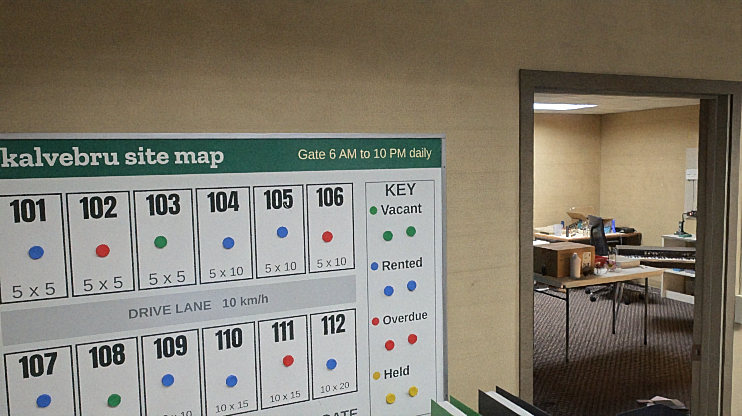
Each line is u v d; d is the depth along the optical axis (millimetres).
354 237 1614
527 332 1888
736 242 2275
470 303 1802
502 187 1820
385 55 1628
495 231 1821
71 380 1351
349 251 1611
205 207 1446
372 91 1620
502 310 1853
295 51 1524
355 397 1650
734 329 2322
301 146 1535
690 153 7297
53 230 1315
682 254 6171
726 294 2274
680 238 7034
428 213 1704
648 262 6120
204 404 1479
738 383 2356
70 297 1338
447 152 1731
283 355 1555
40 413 1330
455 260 1769
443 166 1706
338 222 1592
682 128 7404
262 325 1526
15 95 1278
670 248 6350
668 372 4820
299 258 1554
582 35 1907
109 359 1381
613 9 1952
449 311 1773
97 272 1357
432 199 1706
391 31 1631
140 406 1417
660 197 7760
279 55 1508
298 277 1557
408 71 1661
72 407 1356
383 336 1672
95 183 1343
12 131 1281
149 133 1377
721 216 2262
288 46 1516
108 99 1353
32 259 1302
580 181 8568
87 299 1353
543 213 8331
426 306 1723
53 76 1305
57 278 1325
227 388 1500
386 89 1637
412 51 1661
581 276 5188
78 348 1352
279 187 1518
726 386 2311
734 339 2326
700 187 2338
